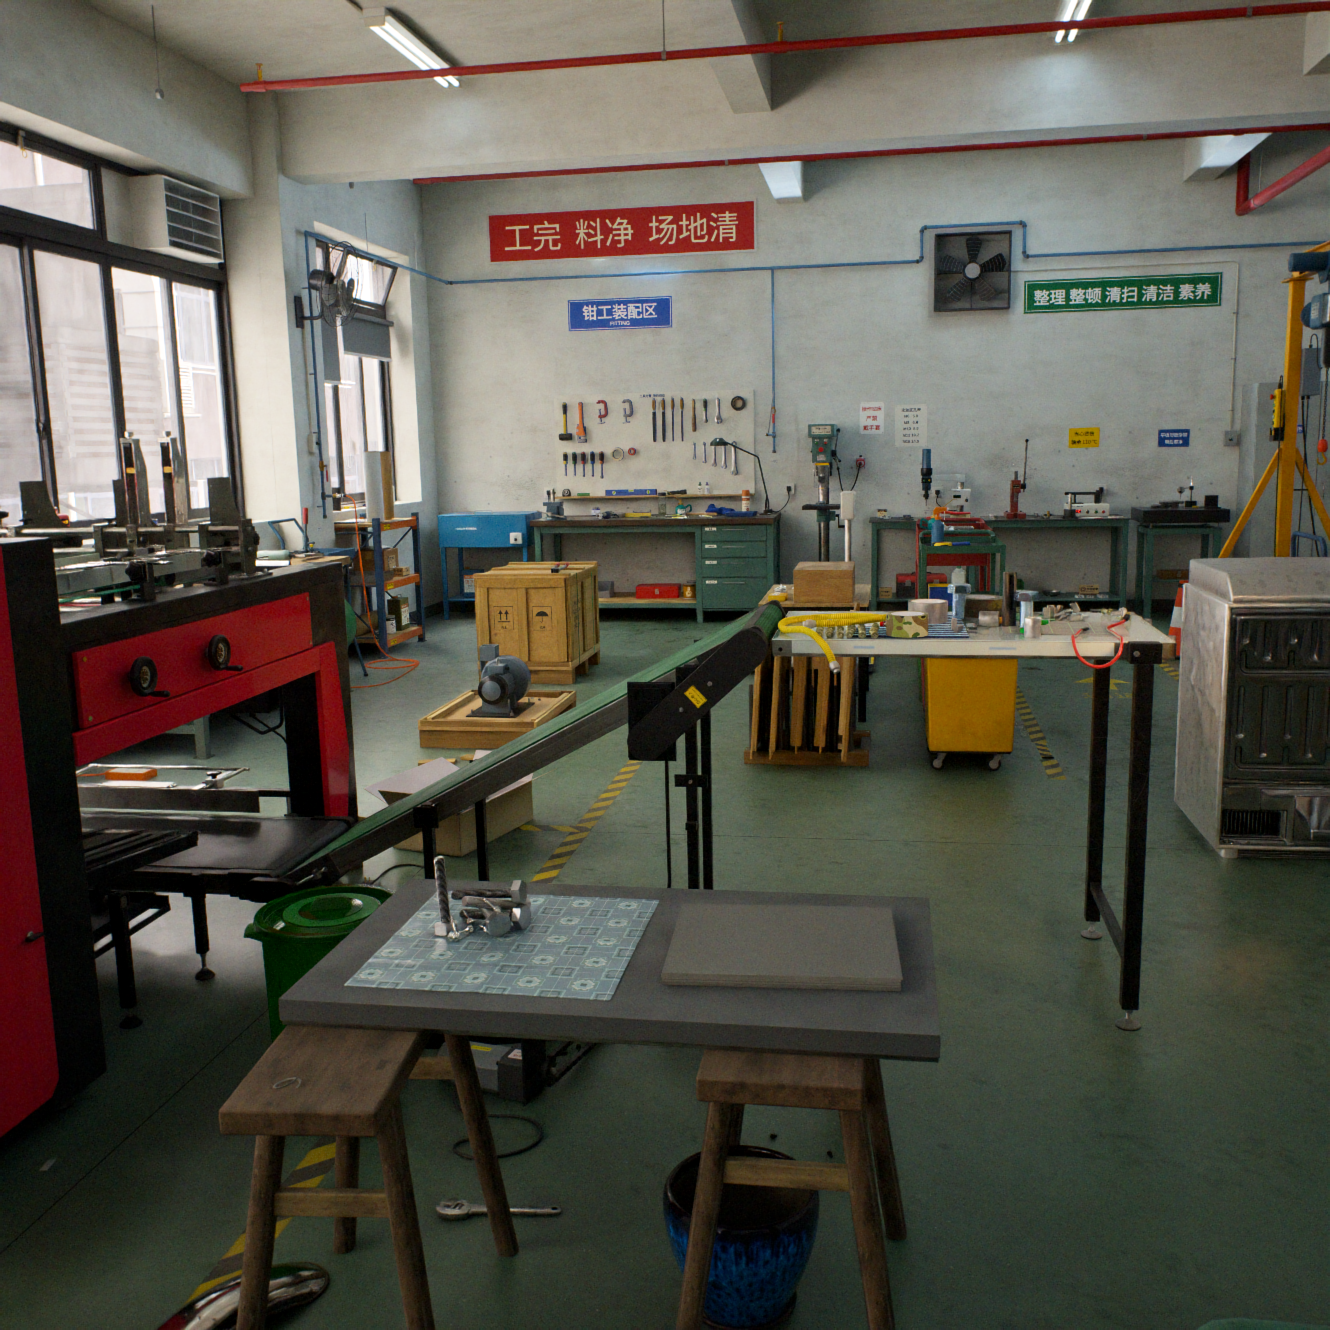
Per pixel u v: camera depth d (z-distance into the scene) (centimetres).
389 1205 180.8
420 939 216.0
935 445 1060.7
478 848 399.0
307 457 849.0
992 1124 271.8
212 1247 235.7
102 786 424.8
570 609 781.5
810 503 1086.0
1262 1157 257.2
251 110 800.9
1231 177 989.8
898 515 1075.3
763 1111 279.2
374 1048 186.3
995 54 731.0
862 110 748.0
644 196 1066.7
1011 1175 252.9
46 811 271.8
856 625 334.7
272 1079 177.7
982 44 731.3
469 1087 220.8
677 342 1082.2
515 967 203.2
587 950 209.7
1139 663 298.8
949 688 552.3
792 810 507.2
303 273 841.5
